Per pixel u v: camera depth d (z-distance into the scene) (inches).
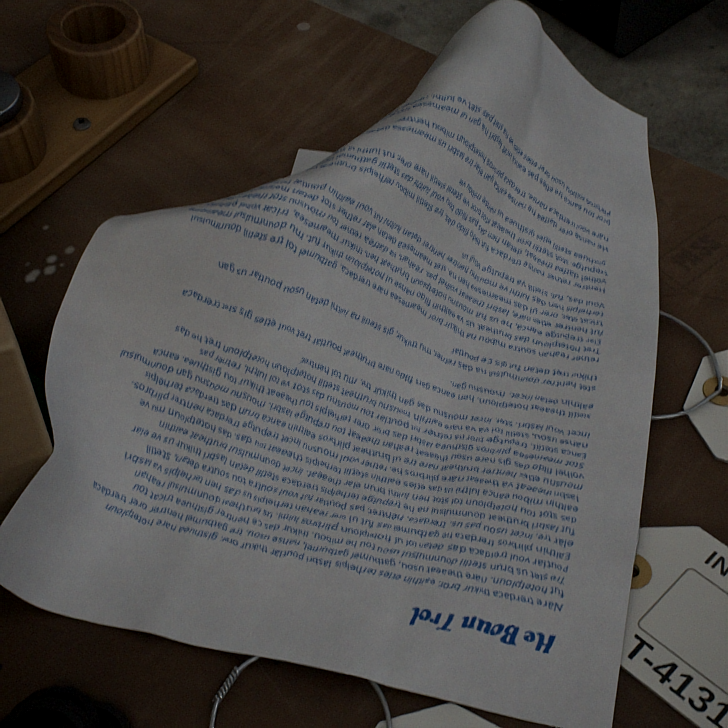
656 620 17.78
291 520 18.83
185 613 17.94
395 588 18.12
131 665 17.56
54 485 17.97
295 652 17.43
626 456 19.27
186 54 24.59
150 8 26.04
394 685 17.19
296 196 18.77
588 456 19.27
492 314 20.60
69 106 23.73
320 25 25.68
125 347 19.08
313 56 25.12
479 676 17.32
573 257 21.44
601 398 19.90
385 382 19.68
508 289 20.80
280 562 18.42
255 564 18.41
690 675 17.29
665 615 17.83
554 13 80.70
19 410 16.82
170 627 17.79
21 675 17.52
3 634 17.88
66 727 17.07
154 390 19.15
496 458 19.24
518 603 17.89
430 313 20.08
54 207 22.76
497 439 19.49
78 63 23.29
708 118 75.80
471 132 20.13
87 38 24.38
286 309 18.84
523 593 17.96
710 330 20.88
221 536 18.67
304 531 18.72
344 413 19.48
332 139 23.72
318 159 23.37
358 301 19.35
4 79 22.29
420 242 19.87
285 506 18.97
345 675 17.41
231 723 17.05
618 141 23.05
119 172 23.27
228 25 25.71
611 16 77.12
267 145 23.65
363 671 17.26
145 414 19.15
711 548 18.44
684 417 19.86
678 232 22.19
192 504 18.93
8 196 22.37
